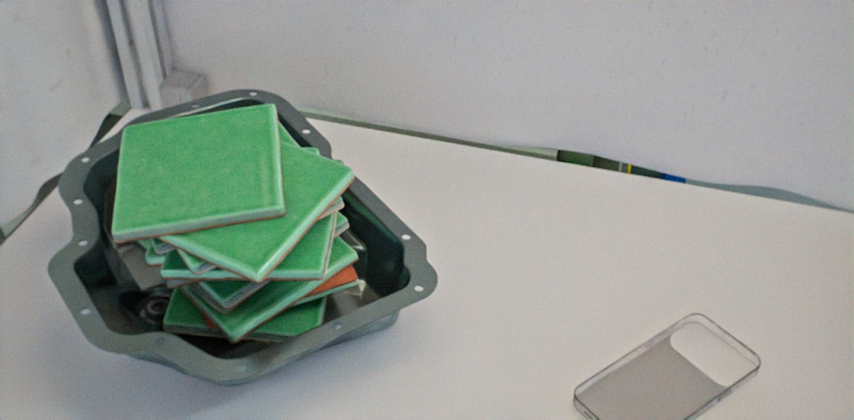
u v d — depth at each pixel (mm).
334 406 754
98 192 859
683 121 947
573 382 776
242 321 759
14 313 827
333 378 776
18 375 774
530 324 824
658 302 847
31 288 851
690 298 851
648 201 955
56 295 845
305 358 792
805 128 922
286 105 948
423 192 962
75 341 803
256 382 772
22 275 863
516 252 895
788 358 798
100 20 1011
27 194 932
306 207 729
